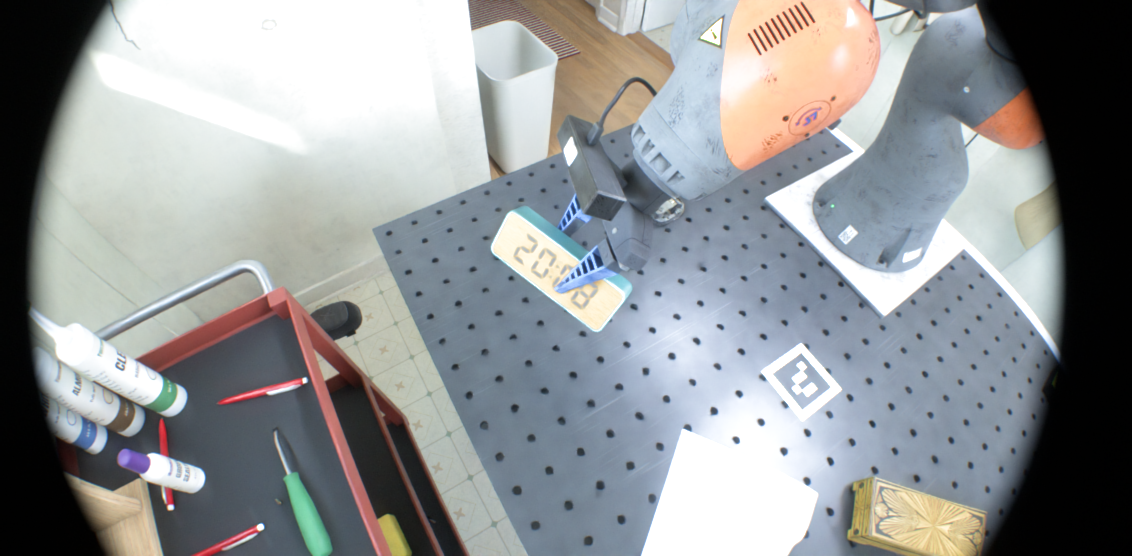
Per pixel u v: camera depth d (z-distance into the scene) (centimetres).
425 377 150.9
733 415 65.8
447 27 120.4
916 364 69.6
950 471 60.0
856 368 69.5
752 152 35.7
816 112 32.5
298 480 55.3
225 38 88.7
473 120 149.7
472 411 66.1
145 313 63.6
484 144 160.3
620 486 60.6
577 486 60.6
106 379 48.6
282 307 67.2
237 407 61.8
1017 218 118.3
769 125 33.4
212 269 130.6
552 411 66.2
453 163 159.2
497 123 177.1
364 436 91.8
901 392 67.1
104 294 93.5
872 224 74.5
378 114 124.4
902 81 63.1
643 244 41.5
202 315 140.9
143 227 108.0
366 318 162.8
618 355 70.9
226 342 67.2
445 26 119.8
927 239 73.7
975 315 74.5
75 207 92.4
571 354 71.0
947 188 64.6
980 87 50.3
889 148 67.9
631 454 62.9
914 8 32.0
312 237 143.9
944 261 79.6
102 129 85.3
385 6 103.1
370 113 122.8
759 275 79.1
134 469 45.2
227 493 55.3
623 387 68.1
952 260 81.2
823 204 85.1
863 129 165.1
